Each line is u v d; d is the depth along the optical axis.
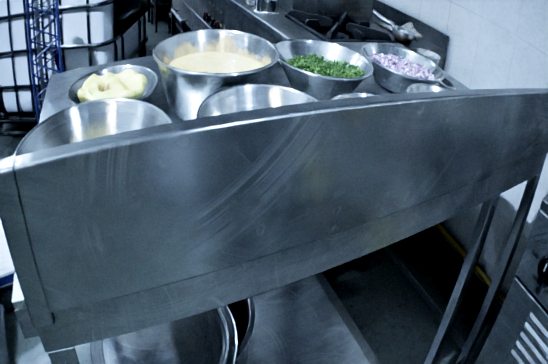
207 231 0.425
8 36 2.116
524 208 0.944
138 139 0.347
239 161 0.407
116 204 0.360
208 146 0.383
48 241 0.338
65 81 0.848
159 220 0.391
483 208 0.811
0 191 0.292
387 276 1.762
